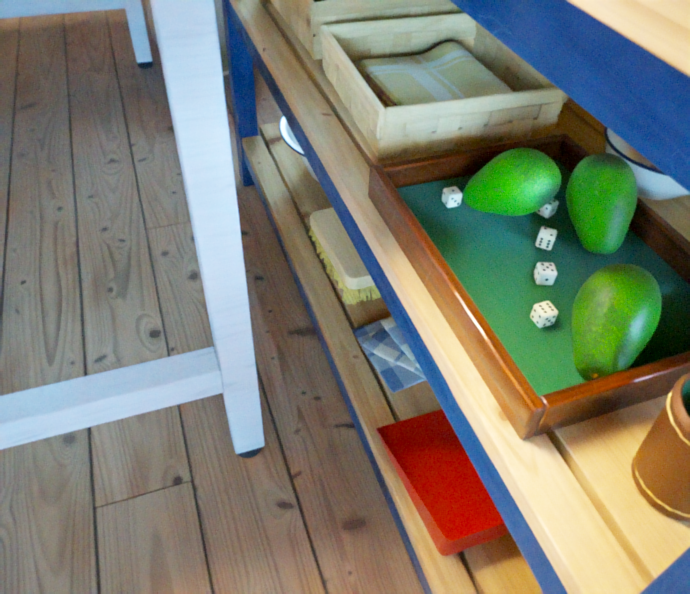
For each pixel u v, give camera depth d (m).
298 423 0.974
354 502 0.882
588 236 0.577
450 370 0.505
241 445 0.895
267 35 0.970
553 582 0.416
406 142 0.711
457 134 0.725
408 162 0.650
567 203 0.598
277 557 0.822
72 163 1.471
